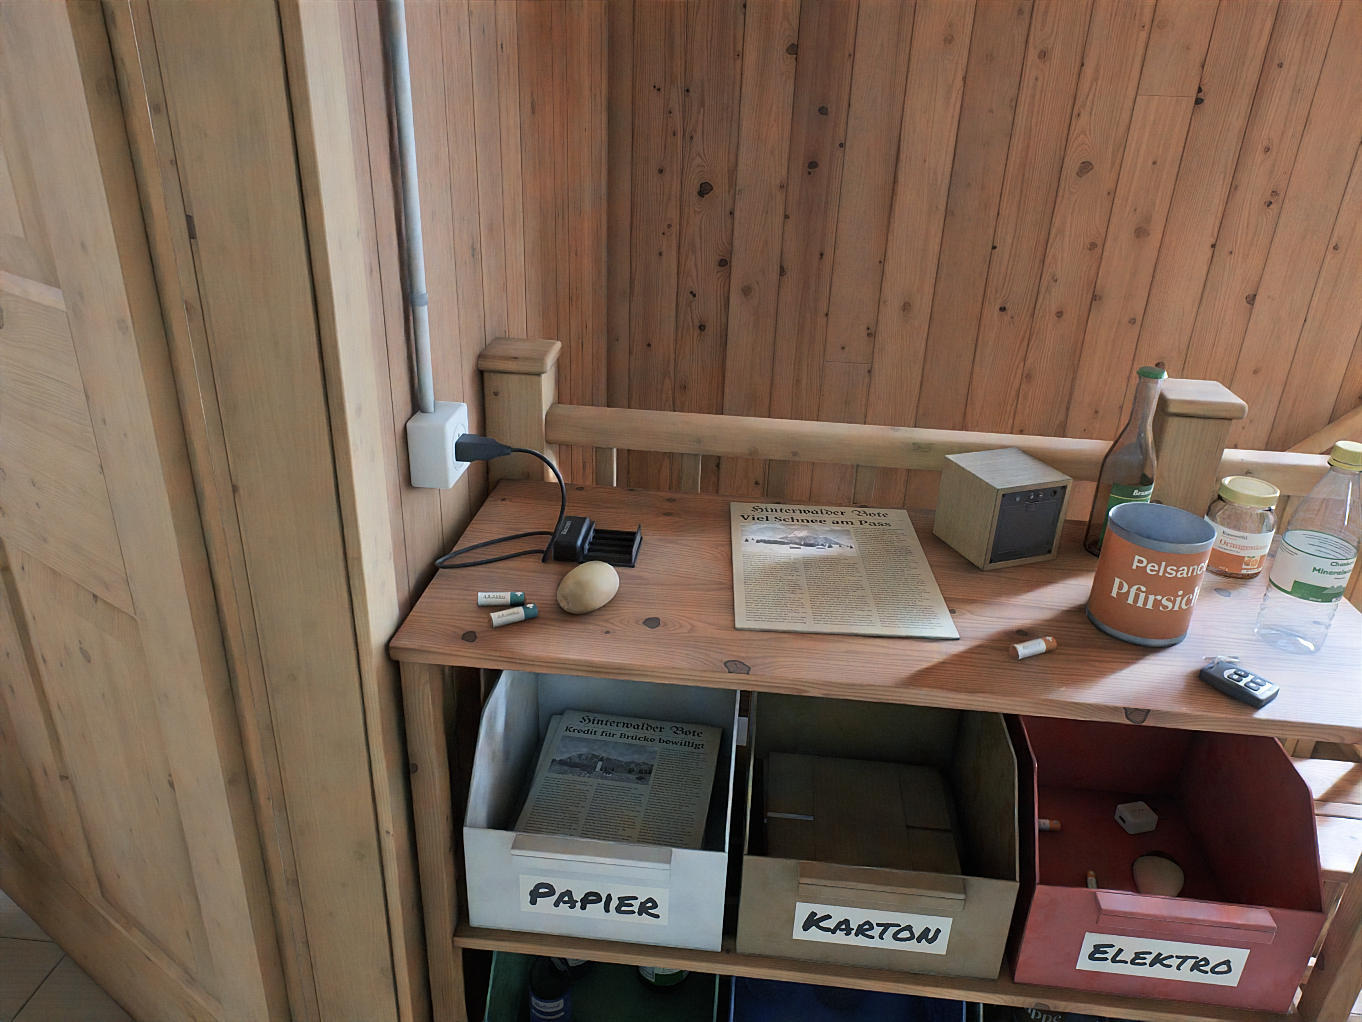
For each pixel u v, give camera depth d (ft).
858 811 4.321
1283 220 6.743
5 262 3.164
